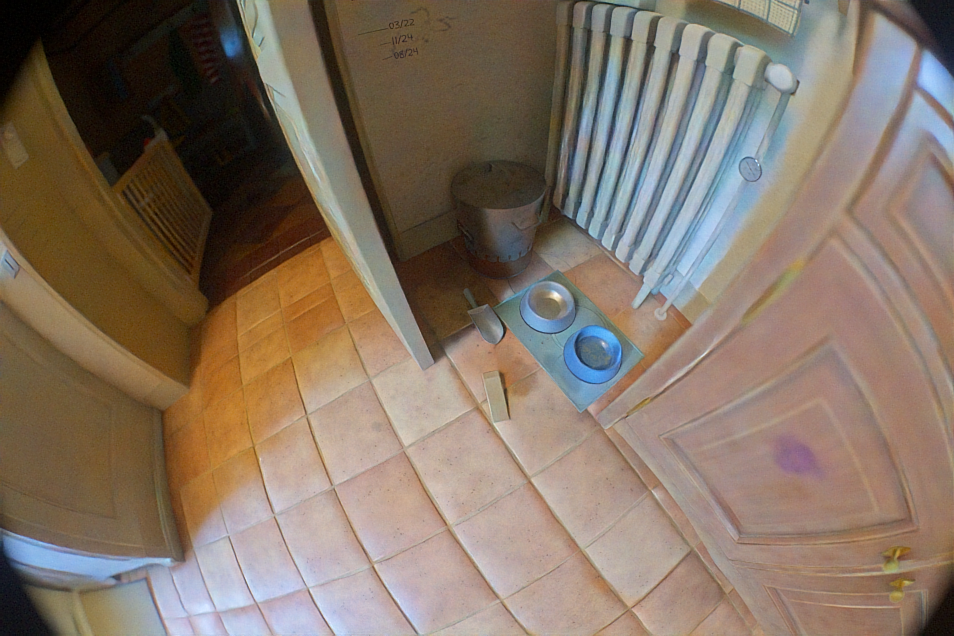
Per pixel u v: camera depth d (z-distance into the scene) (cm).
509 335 85.9
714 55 28.4
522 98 76.8
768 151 39.2
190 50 93.9
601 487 62.9
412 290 95.6
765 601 27.2
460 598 50.1
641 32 36.4
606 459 66.4
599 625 43.7
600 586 49.6
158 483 52.9
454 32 51.0
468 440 70.8
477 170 77.9
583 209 87.0
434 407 75.5
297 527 57.4
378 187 75.7
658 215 63.7
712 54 28.6
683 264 79.7
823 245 13.8
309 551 54.2
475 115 74.7
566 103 71.9
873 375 11.2
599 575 51.2
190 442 66.7
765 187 44.7
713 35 27.8
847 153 8.2
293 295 97.5
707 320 30.1
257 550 52.0
